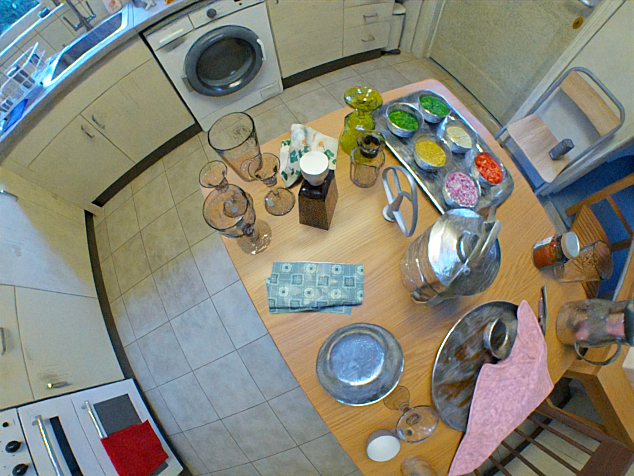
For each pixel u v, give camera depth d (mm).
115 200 1430
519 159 1337
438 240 326
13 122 550
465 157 539
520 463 745
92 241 1318
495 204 484
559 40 670
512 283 460
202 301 1233
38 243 774
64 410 538
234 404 1092
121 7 718
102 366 881
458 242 316
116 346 1119
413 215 391
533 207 501
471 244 309
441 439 387
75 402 607
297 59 1302
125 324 1212
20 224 683
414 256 394
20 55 585
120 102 896
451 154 494
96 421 613
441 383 421
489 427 350
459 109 581
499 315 445
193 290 1249
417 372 432
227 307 1221
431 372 429
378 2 1062
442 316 456
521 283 458
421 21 1324
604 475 221
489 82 1290
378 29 1286
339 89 1538
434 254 323
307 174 347
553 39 695
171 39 776
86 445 530
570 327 370
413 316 460
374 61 1616
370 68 1593
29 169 752
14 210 661
